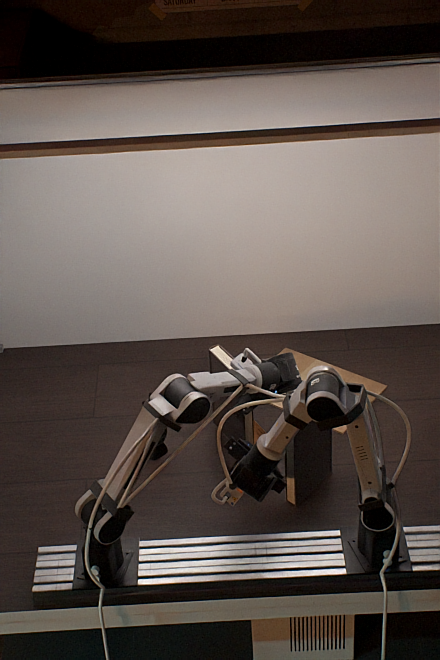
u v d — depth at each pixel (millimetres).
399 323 2966
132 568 2263
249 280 2881
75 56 3226
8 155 2235
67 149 2229
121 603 2251
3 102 2595
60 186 2719
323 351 2897
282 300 2918
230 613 2282
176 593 2249
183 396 2162
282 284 2890
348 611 2284
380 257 2849
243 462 2175
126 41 3204
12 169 2691
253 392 2273
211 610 2276
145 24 3177
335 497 2460
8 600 2276
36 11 3151
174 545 2319
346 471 2525
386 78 2578
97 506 2098
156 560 2286
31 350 2974
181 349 2939
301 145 2669
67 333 2964
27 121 2622
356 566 2234
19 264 2841
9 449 2653
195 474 2545
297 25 3187
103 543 2181
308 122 2636
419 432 2620
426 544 2279
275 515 2426
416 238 2819
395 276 2882
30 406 2781
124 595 2249
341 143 2668
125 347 2961
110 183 2716
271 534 2325
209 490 2500
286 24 3184
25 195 2731
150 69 3252
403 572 2219
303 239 2815
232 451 2324
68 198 2737
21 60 2851
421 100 2611
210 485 2513
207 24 3180
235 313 2938
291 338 2952
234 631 2926
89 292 2893
